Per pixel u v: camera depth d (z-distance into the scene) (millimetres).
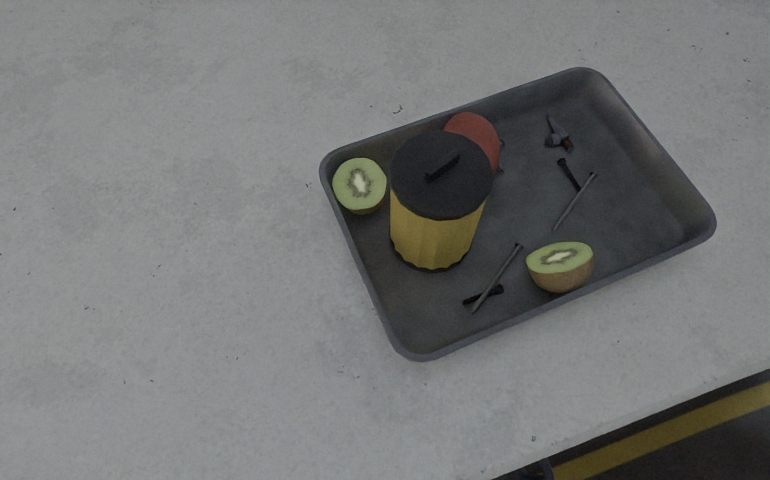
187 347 467
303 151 566
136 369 457
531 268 465
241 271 501
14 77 613
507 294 487
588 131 575
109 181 547
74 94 602
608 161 557
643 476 1849
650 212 528
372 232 516
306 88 607
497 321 473
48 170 553
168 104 595
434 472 421
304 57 630
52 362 460
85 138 573
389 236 514
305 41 642
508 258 497
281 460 424
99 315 480
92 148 566
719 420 1937
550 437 433
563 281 451
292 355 464
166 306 484
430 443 431
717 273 502
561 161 547
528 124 579
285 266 503
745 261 508
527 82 613
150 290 491
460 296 486
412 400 446
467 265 500
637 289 494
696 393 455
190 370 457
